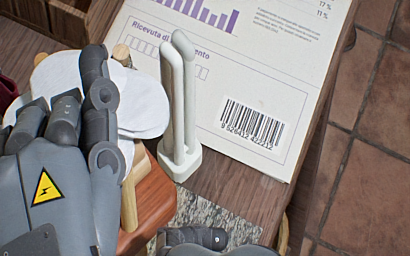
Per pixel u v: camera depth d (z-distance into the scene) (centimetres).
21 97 69.4
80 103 55.7
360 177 178.7
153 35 93.3
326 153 180.8
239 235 84.4
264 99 90.2
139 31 93.5
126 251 72.1
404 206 176.1
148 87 69.1
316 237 173.8
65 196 49.6
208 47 92.8
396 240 173.1
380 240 173.1
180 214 85.2
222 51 92.6
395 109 185.0
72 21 89.6
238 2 95.0
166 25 93.9
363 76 188.3
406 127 183.3
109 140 53.0
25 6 91.5
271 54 92.6
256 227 84.7
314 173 135.7
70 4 94.4
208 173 87.4
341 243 172.9
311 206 176.1
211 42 93.1
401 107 185.2
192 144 83.1
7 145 51.6
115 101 54.0
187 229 69.6
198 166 85.1
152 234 74.0
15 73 91.9
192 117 80.0
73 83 67.6
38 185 49.9
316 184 178.0
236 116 89.4
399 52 190.8
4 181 50.5
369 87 187.6
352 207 176.0
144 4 95.0
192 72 75.4
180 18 94.3
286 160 87.5
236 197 86.4
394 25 193.7
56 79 68.0
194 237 69.6
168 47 73.4
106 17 93.2
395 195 177.1
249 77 91.3
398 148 181.3
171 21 94.1
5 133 55.9
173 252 63.1
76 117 53.5
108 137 53.0
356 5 95.7
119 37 93.1
